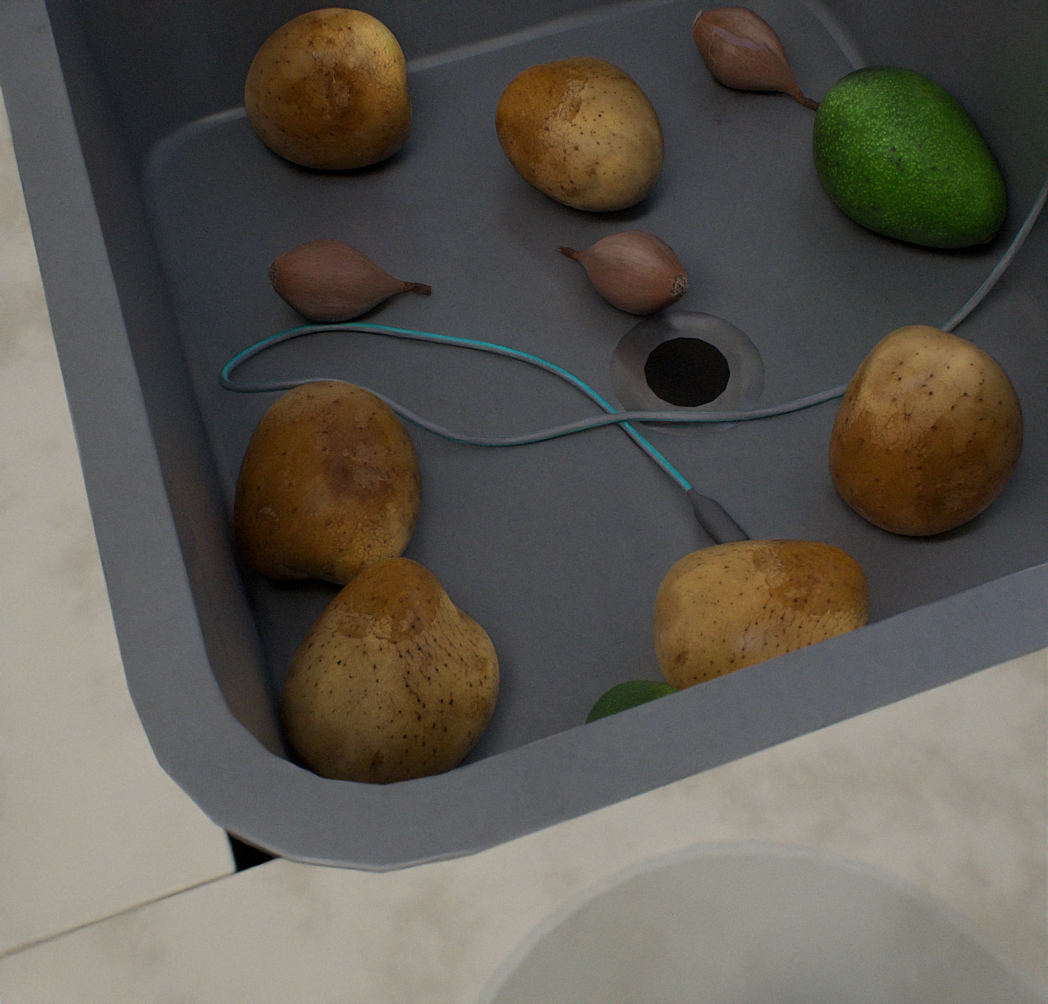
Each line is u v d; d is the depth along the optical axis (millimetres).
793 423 689
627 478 676
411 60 833
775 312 727
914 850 343
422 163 792
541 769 356
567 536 659
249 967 334
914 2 761
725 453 681
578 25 849
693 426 689
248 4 779
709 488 671
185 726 365
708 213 765
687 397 699
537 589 645
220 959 335
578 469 679
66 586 391
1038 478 668
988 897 337
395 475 623
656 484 673
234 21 783
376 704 556
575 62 742
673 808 351
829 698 364
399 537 624
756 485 671
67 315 441
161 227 772
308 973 333
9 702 372
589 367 712
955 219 705
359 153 762
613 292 708
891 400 605
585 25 849
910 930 333
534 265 749
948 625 374
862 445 618
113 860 349
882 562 647
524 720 611
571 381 703
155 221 774
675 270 699
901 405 603
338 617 574
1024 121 697
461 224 766
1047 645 371
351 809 352
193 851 349
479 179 784
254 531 611
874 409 610
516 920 338
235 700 420
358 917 339
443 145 799
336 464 610
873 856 343
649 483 674
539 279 744
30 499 406
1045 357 706
